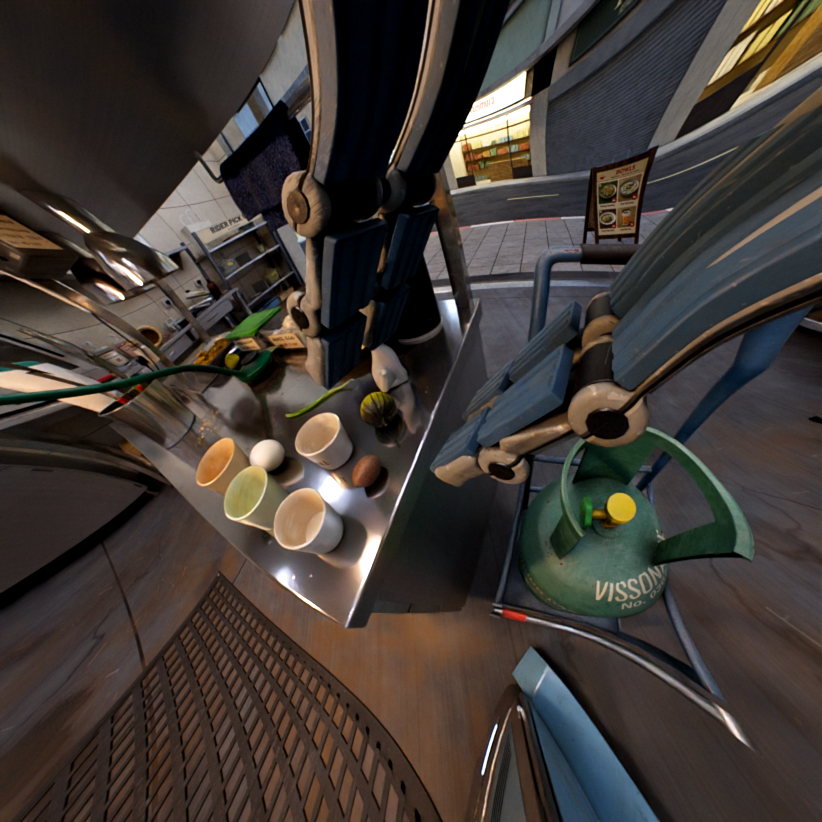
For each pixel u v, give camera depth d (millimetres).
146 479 1847
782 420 857
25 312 1420
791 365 1000
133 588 1148
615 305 53
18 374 505
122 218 555
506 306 2034
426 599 382
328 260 53
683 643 362
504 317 1931
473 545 690
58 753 844
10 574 1267
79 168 393
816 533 661
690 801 492
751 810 488
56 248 496
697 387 1049
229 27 265
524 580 591
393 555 252
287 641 802
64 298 644
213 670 803
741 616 587
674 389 1089
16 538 1251
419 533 334
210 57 281
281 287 3146
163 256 529
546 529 439
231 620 902
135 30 258
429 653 698
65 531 1327
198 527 1321
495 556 884
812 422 838
